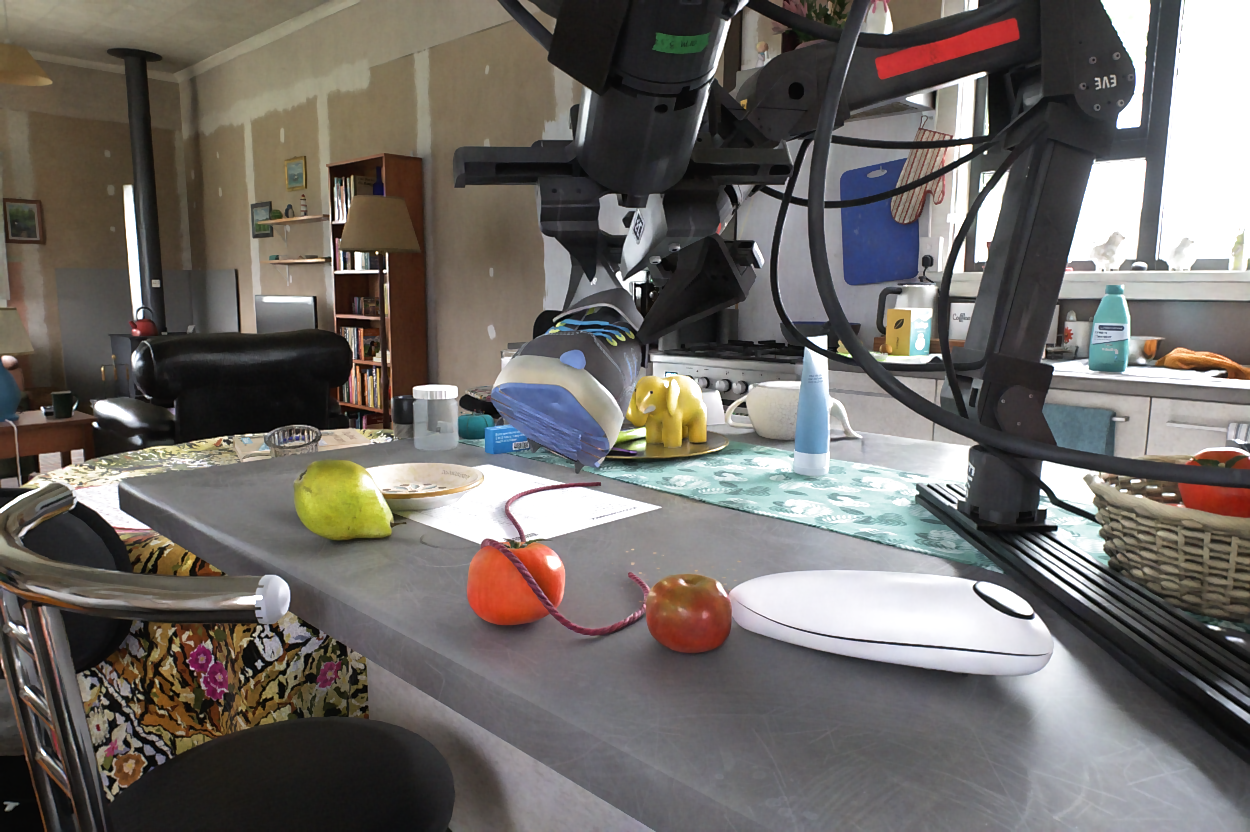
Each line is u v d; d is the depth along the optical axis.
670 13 0.319
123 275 7.144
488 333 4.640
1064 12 0.657
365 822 0.793
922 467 1.088
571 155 0.411
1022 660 0.471
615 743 0.432
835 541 0.768
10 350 3.460
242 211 6.686
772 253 0.724
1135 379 1.941
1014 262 0.704
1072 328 2.507
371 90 5.203
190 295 7.541
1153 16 2.475
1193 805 0.378
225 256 7.009
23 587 0.606
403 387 4.967
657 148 0.380
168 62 6.857
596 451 0.538
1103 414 1.970
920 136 2.802
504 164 0.413
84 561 1.099
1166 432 1.925
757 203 3.343
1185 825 0.364
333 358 3.875
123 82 7.013
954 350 0.755
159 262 6.867
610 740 0.434
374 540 0.761
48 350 6.844
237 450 1.935
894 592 0.502
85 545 1.096
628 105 0.359
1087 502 0.915
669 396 1.152
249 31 5.997
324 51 5.547
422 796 0.844
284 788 0.840
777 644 0.545
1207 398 1.843
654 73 0.343
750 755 0.416
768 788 0.389
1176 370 2.177
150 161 6.732
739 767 0.406
